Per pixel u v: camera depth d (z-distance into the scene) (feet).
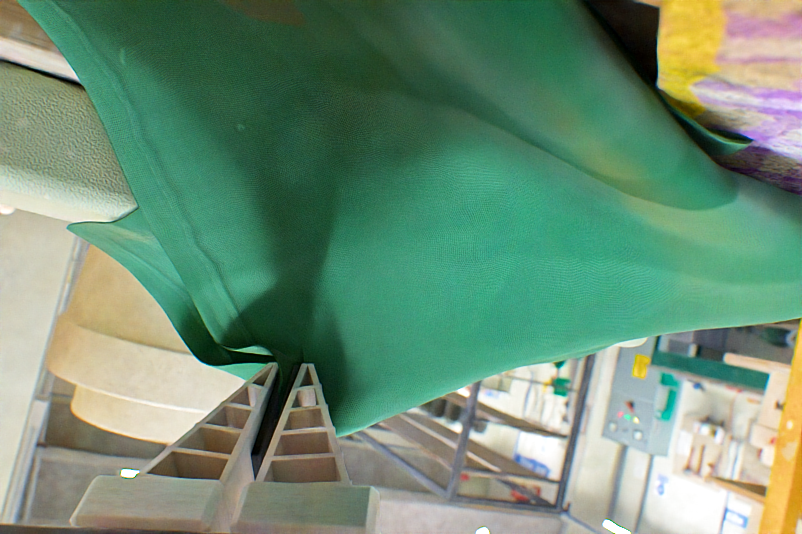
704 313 0.484
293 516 0.402
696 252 0.417
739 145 0.316
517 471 9.610
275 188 0.517
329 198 0.521
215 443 0.506
